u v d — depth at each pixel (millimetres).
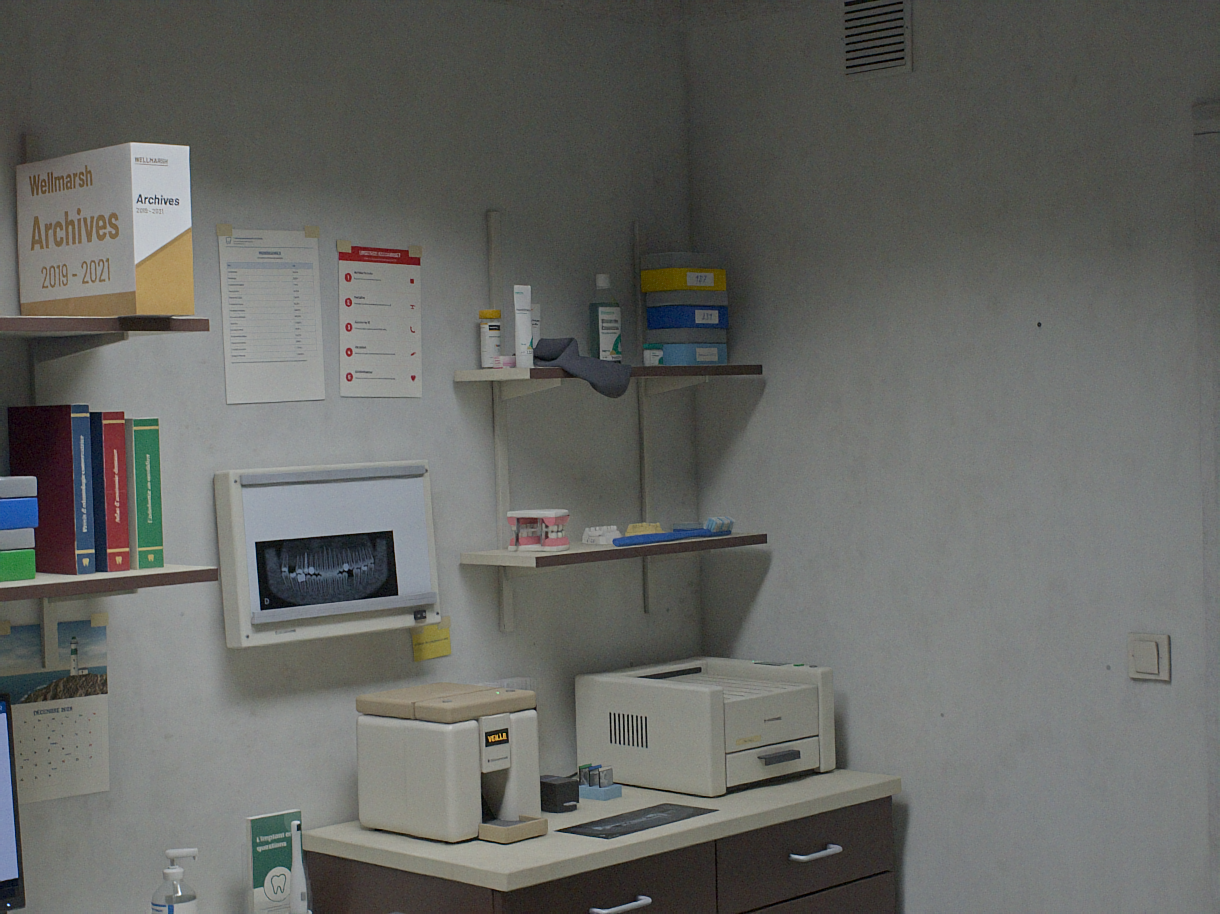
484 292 4044
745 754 3966
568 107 4204
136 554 3239
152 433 3257
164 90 3538
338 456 3795
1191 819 3688
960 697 4020
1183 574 3680
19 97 3348
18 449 3272
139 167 3090
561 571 4187
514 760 3658
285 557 3627
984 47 3924
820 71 4195
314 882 3705
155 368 3524
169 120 3545
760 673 4222
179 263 3137
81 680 3421
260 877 3578
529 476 4126
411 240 3917
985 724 3982
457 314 3996
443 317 3971
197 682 3581
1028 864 3928
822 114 4196
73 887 3412
